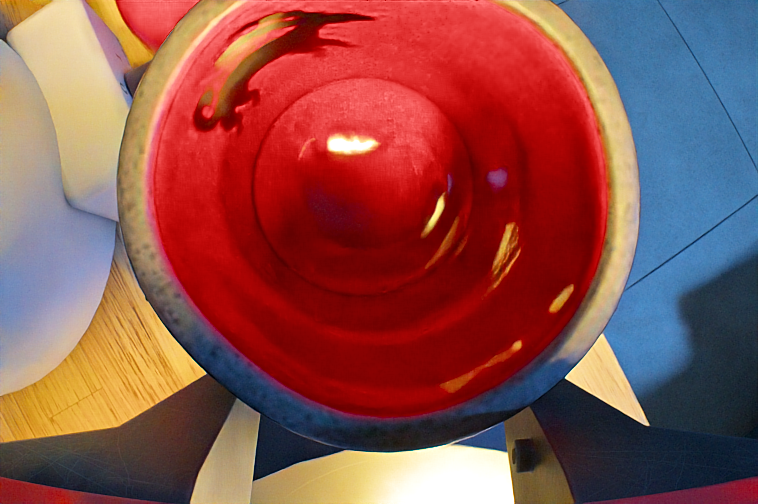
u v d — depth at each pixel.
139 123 0.092
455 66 0.128
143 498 0.074
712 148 1.294
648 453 0.083
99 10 0.326
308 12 0.104
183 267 0.099
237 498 0.101
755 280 1.280
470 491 0.219
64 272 0.248
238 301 0.110
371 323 0.135
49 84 0.240
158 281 0.095
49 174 0.226
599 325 0.102
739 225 1.286
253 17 0.097
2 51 0.210
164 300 0.095
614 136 0.100
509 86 0.119
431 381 0.111
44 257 0.226
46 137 0.227
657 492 0.075
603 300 0.102
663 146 1.285
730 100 1.306
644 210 1.271
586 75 0.099
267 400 0.098
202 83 0.101
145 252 0.094
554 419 0.097
